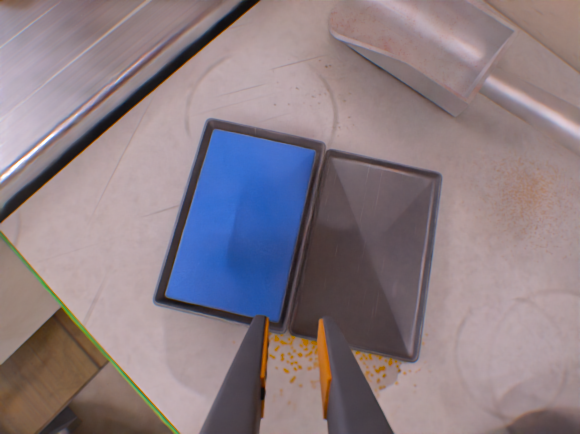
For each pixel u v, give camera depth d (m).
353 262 0.209
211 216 0.201
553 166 0.230
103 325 0.201
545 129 0.208
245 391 0.099
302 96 0.237
